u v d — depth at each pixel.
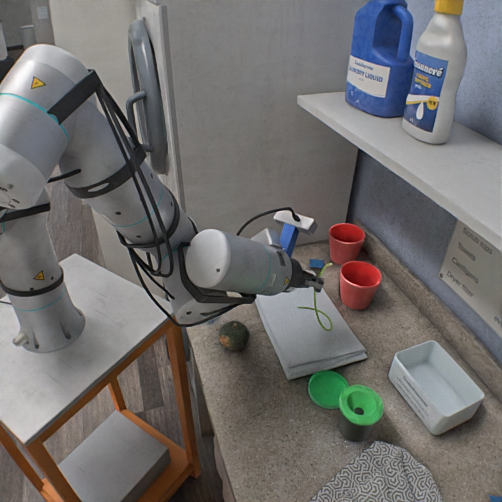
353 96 0.922
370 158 1.212
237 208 1.189
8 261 0.797
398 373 0.868
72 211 3.234
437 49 0.672
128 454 1.414
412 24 0.769
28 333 0.918
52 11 1.266
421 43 0.710
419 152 0.725
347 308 1.093
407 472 0.720
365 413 0.775
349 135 0.814
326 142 1.161
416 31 0.928
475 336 0.921
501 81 0.735
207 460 1.650
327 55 1.019
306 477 0.734
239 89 0.997
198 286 0.697
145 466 1.380
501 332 0.844
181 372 1.187
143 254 1.913
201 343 0.990
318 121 1.115
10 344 0.948
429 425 0.797
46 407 0.815
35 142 0.422
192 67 0.934
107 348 0.947
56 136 0.447
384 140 0.770
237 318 1.058
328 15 0.963
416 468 0.714
